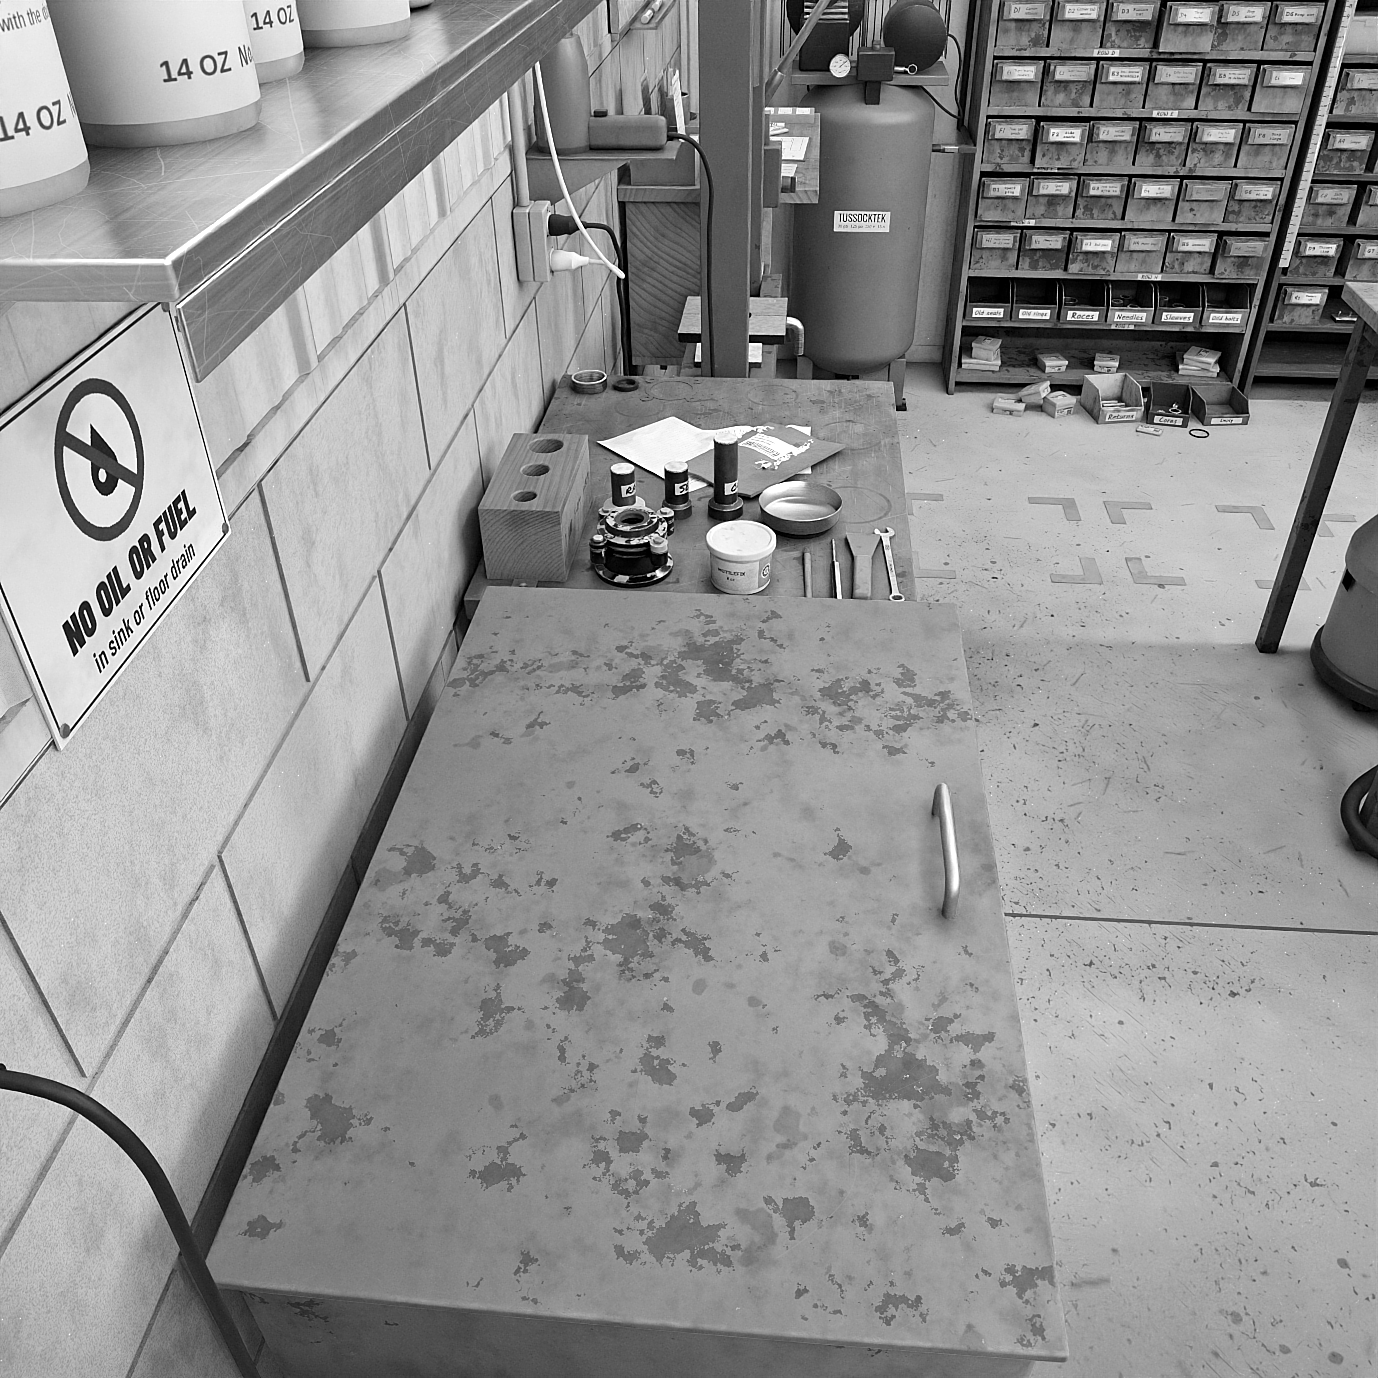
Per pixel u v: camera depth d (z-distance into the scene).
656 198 2.608
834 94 3.379
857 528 1.598
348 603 1.135
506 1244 0.756
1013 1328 0.709
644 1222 0.767
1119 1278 1.643
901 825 1.055
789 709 1.189
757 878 1.007
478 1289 0.733
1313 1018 1.983
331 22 0.551
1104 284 3.798
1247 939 2.123
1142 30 3.328
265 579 0.954
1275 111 3.401
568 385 1.993
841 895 0.990
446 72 0.529
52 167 0.343
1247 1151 1.793
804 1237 0.757
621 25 2.482
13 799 0.649
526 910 0.983
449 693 1.219
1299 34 3.295
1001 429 3.800
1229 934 2.133
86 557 0.701
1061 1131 1.828
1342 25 3.234
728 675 1.236
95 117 0.399
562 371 2.104
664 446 1.801
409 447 1.294
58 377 0.665
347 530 1.124
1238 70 3.335
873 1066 0.858
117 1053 0.762
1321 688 2.702
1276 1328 1.582
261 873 0.969
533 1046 0.876
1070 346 4.143
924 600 3.016
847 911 0.976
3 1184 0.650
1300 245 3.621
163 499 0.785
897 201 3.483
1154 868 2.266
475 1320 0.745
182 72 0.394
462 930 0.966
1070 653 2.825
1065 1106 1.862
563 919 0.974
